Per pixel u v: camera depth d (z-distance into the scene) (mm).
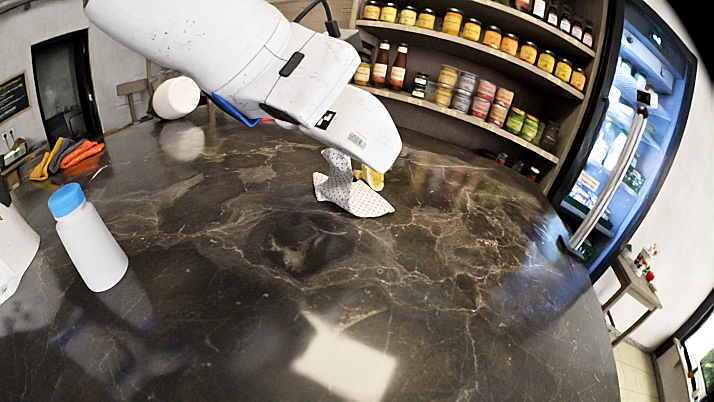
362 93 161
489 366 165
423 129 1216
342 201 307
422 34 662
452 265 265
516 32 566
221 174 375
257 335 176
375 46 1018
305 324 190
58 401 76
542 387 140
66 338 120
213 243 249
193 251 235
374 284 232
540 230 373
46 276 156
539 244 331
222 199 317
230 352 161
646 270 594
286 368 159
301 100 125
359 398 146
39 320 116
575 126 526
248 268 228
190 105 653
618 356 848
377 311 207
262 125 631
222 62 114
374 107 161
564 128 609
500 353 175
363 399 145
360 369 164
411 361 171
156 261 215
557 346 174
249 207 308
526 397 136
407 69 1054
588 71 384
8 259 114
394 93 856
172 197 310
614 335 1018
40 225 214
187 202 303
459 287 238
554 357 164
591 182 562
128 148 470
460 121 1083
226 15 89
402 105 1192
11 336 82
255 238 263
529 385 145
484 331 195
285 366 160
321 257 253
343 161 298
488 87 662
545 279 260
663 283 550
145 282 193
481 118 748
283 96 128
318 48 120
